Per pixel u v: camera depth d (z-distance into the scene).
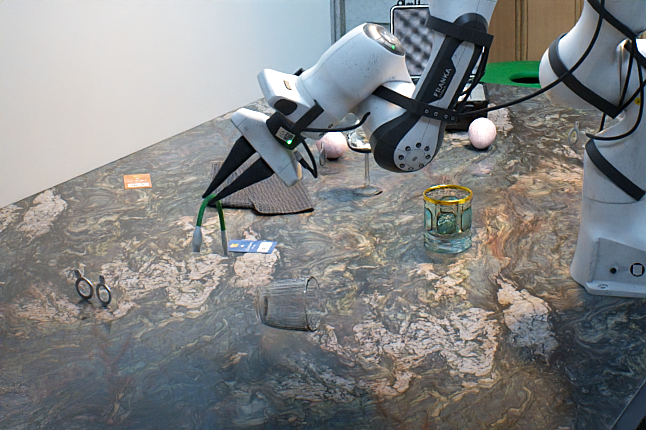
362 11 4.067
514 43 4.226
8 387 1.626
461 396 1.587
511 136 2.724
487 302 1.880
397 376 1.654
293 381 1.650
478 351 1.716
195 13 2.850
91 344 1.767
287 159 1.797
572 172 2.466
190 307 1.898
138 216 2.303
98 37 2.568
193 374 1.674
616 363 1.648
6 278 2.009
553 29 4.138
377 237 2.171
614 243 1.882
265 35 3.102
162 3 2.744
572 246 2.084
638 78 1.839
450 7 1.699
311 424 1.530
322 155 2.643
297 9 3.220
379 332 1.794
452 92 1.725
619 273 1.887
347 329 1.808
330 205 2.340
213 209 2.334
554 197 2.329
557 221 2.205
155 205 2.361
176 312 1.880
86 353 1.737
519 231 2.167
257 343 1.770
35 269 2.049
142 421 1.541
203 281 1.999
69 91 2.501
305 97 1.764
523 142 2.677
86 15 2.531
